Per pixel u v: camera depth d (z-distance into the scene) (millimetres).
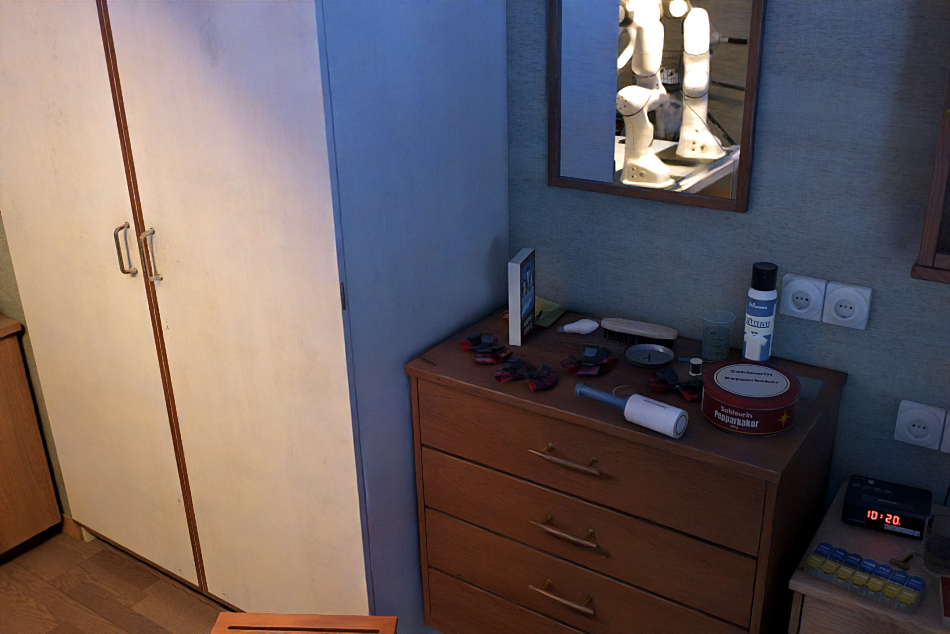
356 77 1661
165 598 2550
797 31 1687
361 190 1735
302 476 2013
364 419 1886
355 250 1755
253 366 1979
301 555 2120
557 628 1944
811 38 1677
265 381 1973
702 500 1624
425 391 1929
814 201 1775
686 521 1659
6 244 2460
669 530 1690
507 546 1946
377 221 1793
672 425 1591
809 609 1632
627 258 2054
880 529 1735
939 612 1530
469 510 1975
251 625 1863
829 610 1609
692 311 2006
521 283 1946
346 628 1849
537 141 2084
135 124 1930
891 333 1775
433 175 1915
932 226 1546
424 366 1912
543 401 1756
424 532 2085
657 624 1781
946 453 1792
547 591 1874
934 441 1777
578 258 2128
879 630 1566
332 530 2017
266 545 2190
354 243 1749
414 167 1856
